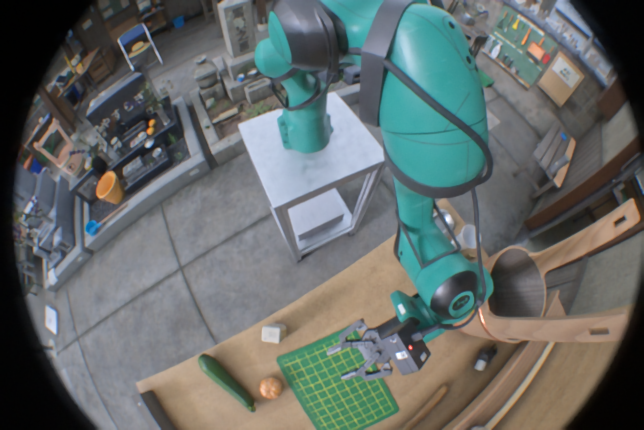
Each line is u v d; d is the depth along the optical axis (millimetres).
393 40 137
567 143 1604
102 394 778
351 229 1364
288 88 531
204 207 1510
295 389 474
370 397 472
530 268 441
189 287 1287
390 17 127
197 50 2455
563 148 1542
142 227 1410
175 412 393
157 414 347
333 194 1321
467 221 1583
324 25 157
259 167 723
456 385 481
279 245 1441
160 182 1393
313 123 650
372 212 1566
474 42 2054
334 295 584
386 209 1581
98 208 1305
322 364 507
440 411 447
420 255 349
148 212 1461
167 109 1507
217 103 1766
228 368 482
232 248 1411
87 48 1849
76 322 984
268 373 488
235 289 1311
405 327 284
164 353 1077
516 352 362
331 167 736
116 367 937
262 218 1507
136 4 1933
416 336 269
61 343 830
